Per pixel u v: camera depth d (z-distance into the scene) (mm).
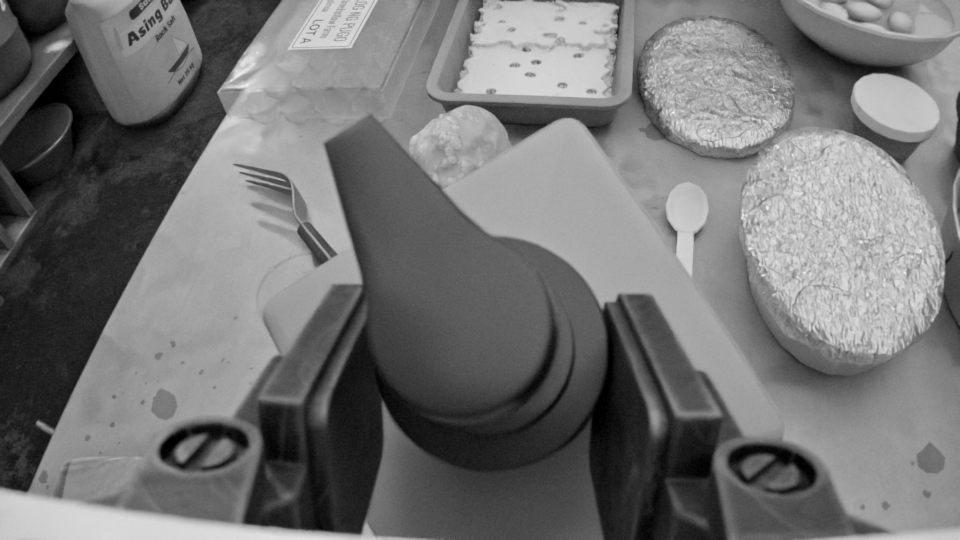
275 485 69
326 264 141
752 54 472
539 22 523
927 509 272
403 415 98
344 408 83
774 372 330
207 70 2036
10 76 1567
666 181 419
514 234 130
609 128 455
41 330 1453
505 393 72
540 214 131
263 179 446
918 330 285
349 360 85
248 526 58
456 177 359
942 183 393
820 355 311
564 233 130
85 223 1664
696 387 75
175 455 67
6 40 1522
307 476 73
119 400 362
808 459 65
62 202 1734
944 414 300
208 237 434
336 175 85
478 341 74
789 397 320
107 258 1572
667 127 436
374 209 81
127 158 1811
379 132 86
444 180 361
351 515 88
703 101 444
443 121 369
